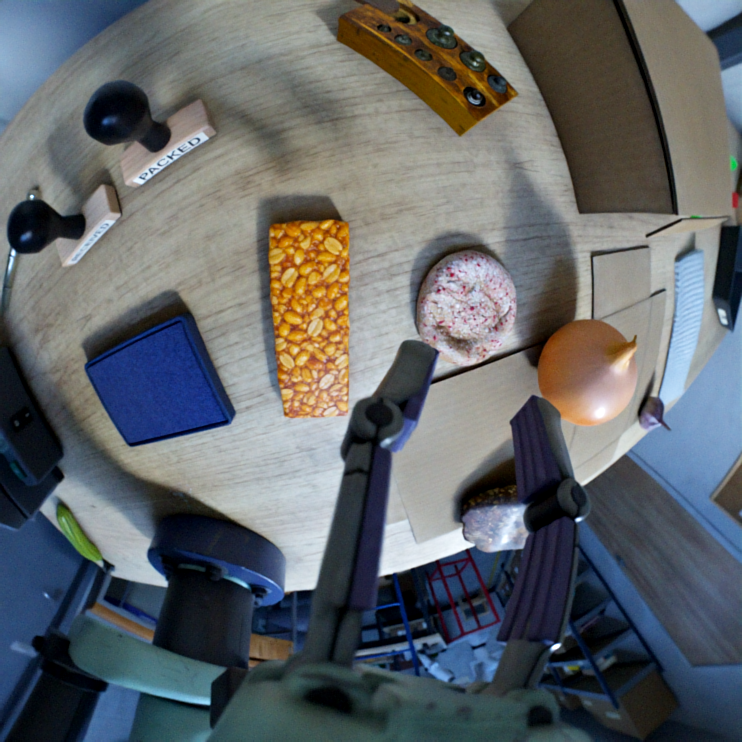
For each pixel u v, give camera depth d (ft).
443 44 0.219
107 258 0.364
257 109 0.310
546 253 0.494
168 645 0.303
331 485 0.678
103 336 0.427
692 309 0.605
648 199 0.239
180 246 0.396
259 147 0.347
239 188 0.375
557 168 0.405
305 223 0.381
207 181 0.356
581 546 5.006
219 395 0.489
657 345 0.687
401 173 0.402
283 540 0.773
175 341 0.430
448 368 0.578
